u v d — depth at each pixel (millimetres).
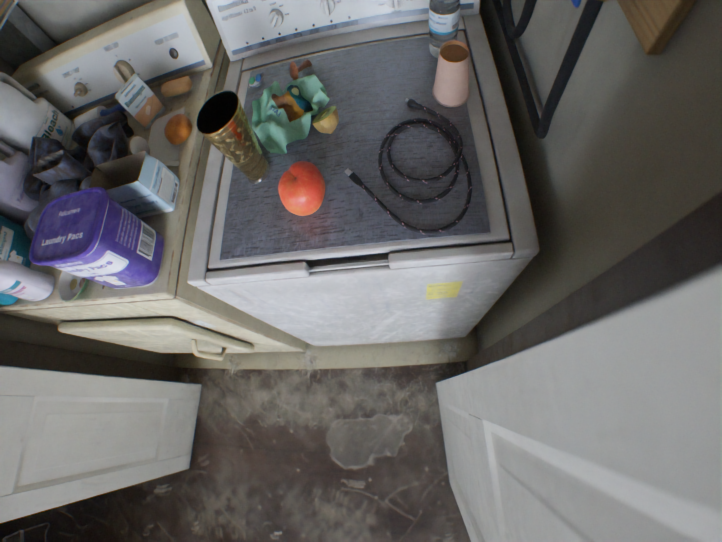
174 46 713
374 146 590
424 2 652
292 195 507
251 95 695
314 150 611
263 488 1295
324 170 593
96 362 1044
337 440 1310
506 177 533
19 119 657
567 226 497
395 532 1166
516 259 522
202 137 719
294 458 1314
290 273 552
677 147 253
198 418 1433
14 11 687
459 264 536
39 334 883
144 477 1086
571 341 155
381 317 886
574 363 154
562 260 524
